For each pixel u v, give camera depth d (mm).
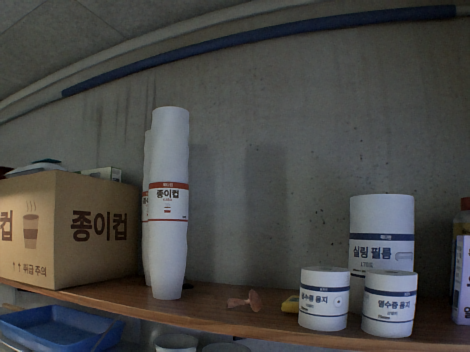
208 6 712
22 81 1100
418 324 358
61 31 799
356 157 589
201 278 765
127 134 882
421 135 520
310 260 638
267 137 683
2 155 1249
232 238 726
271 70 674
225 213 735
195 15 754
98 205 697
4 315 816
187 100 785
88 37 846
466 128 472
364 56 568
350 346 334
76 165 989
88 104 969
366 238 424
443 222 503
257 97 693
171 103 809
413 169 531
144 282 729
